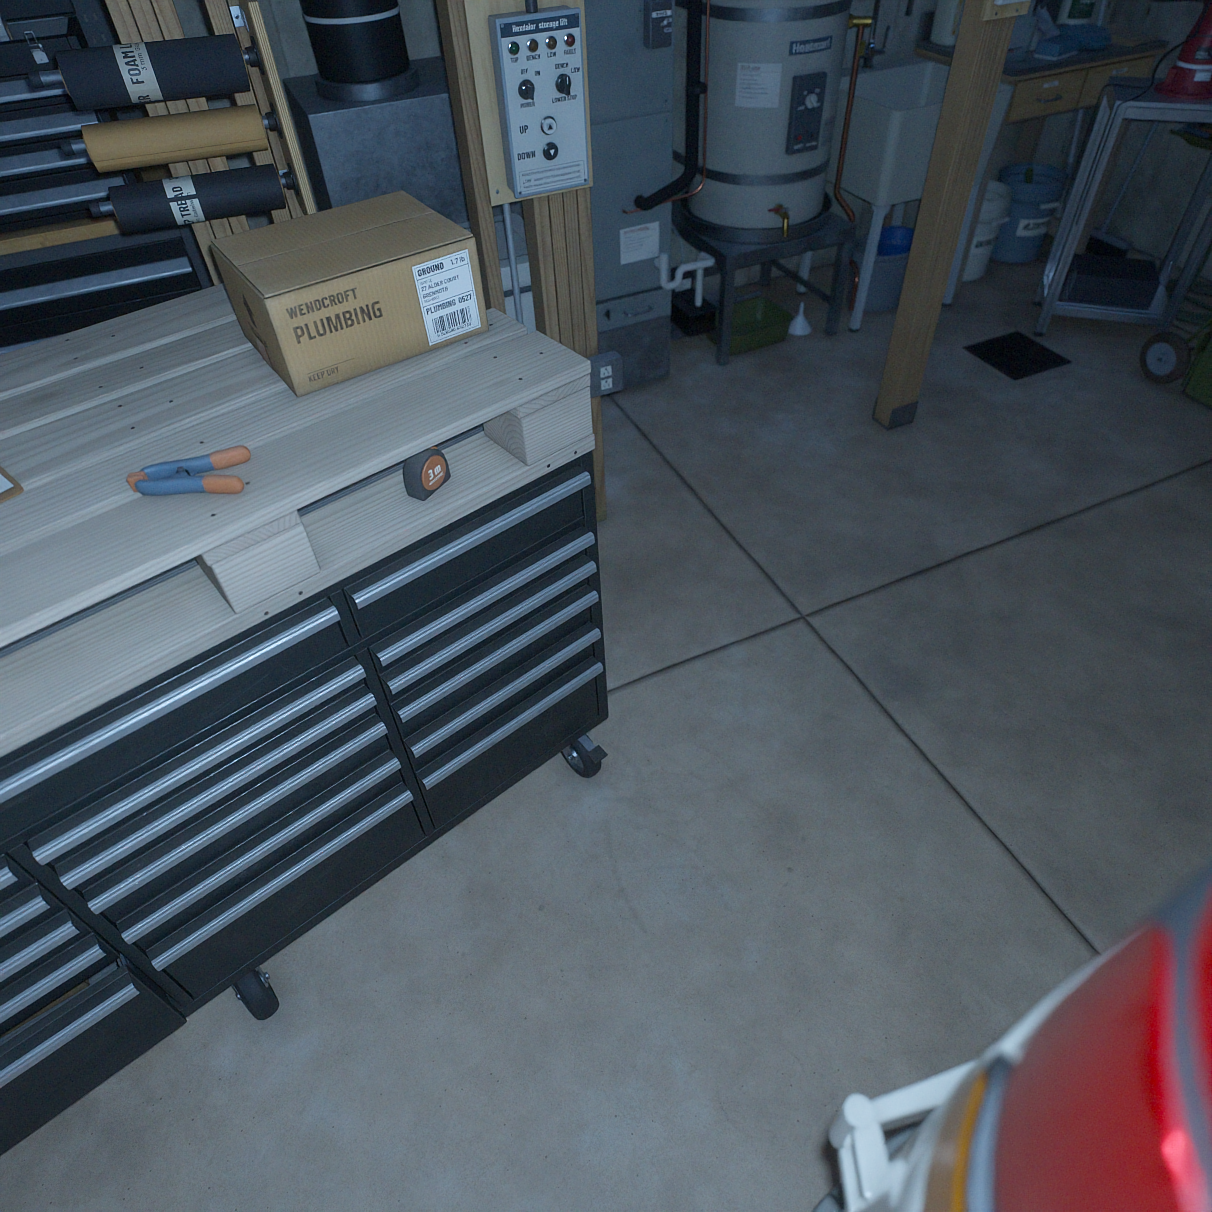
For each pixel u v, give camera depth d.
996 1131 0.358
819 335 3.577
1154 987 0.263
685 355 3.498
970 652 2.289
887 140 3.040
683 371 3.406
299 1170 1.491
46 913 1.186
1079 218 3.155
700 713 2.176
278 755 1.278
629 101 2.585
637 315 3.081
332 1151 1.510
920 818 1.938
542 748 1.844
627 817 1.968
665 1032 1.631
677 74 3.193
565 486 1.386
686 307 3.248
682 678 2.262
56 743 1.048
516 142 1.788
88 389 1.273
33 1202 1.472
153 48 1.412
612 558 2.616
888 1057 1.585
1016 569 2.514
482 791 1.776
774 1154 1.482
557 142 1.823
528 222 2.057
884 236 3.686
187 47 1.427
